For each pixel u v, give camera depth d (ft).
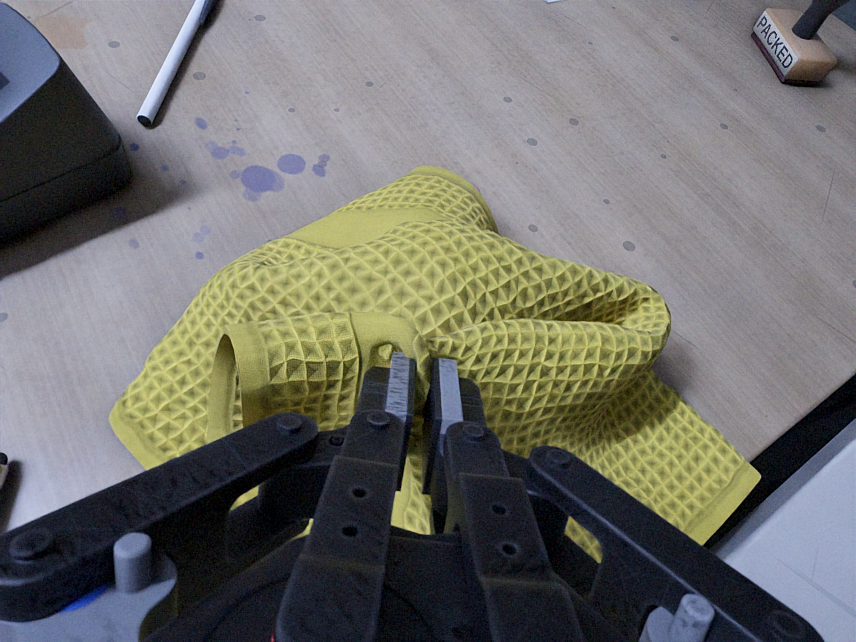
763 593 0.307
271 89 1.033
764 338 0.914
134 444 0.664
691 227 1.019
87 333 0.742
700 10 1.426
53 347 0.725
